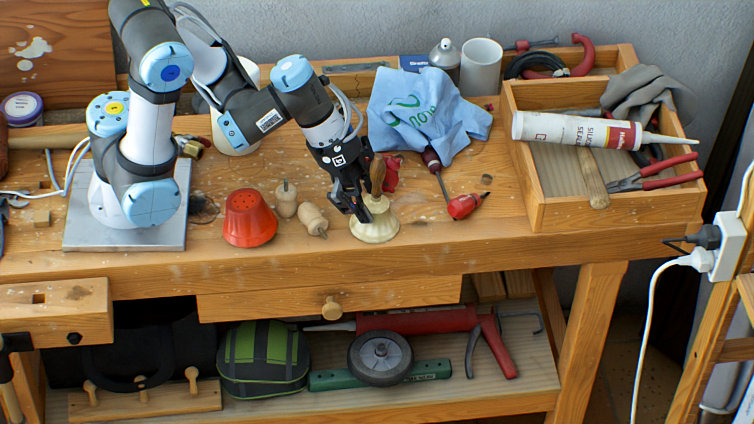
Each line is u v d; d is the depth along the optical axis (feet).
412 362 7.911
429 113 7.114
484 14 7.902
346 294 7.131
